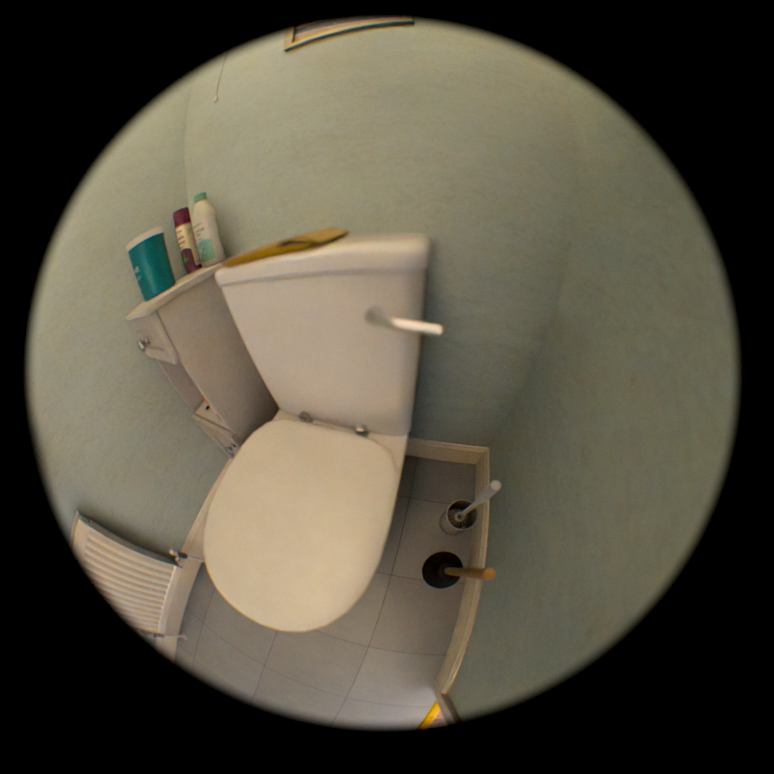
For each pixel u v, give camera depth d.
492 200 0.275
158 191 0.217
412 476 0.794
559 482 0.268
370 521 0.309
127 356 0.299
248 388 0.533
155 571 0.188
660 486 0.064
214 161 0.259
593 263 0.213
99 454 0.181
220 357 0.426
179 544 0.377
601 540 0.117
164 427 0.432
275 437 0.438
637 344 0.138
